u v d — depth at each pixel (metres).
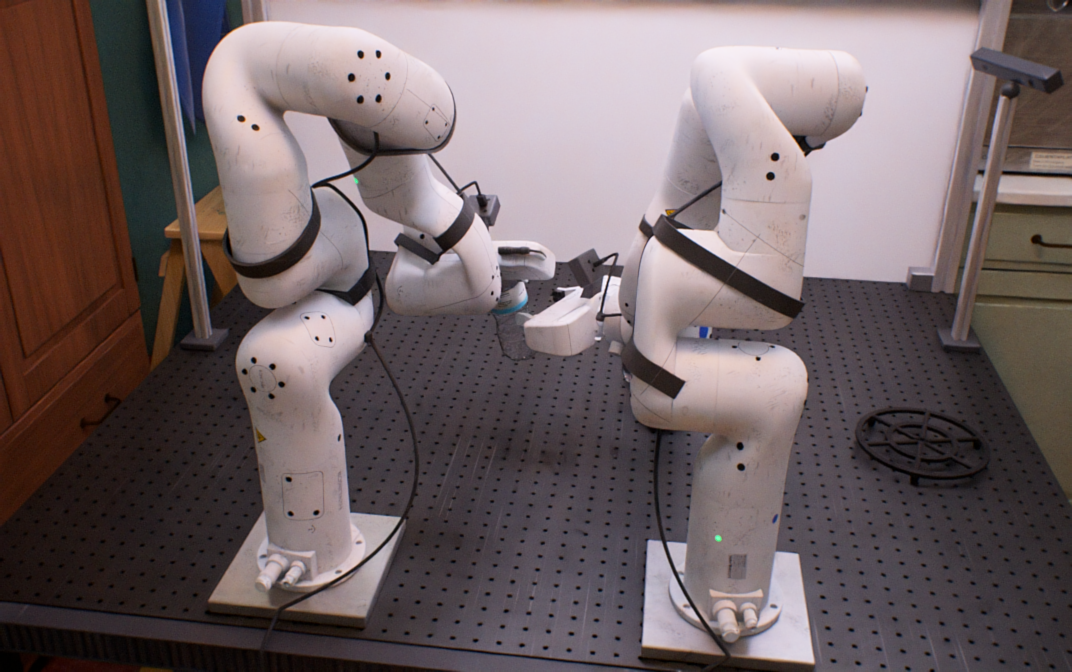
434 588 1.190
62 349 1.997
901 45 1.808
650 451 1.455
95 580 1.197
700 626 1.108
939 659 1.096
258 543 1.233
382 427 1.503
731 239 0.986
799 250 0.982
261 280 1.017
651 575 1.187
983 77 1.782
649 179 1.972
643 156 1.955
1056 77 1.484
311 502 1.126
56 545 1.254
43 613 1.151
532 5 1.864
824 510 1.331
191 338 1.726
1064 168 2.088
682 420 1.017
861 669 1.082
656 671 1.082
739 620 1.106
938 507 1.339
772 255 0.970
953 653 1.104
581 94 1.920
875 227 1.953
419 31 1.911
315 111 0.977
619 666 1.086
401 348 1.726
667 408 1.011
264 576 1.128
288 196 0.993
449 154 2.005
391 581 1.200
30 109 1.853
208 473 1.394
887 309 1.882
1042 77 1.486
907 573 1.221
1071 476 2.310
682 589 1.063
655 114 1.918
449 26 1.900
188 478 1.383
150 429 1.492
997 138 1.597
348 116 0.965
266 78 0.977
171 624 1.138
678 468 1.415
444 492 1.359
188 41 2.541
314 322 1.079
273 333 1.048
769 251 0.970
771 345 1.024
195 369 1.655
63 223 1.979
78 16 1.982
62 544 1.256
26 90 1.837
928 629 1.137
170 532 1.278
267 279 1.016
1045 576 1.219
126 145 2.796
